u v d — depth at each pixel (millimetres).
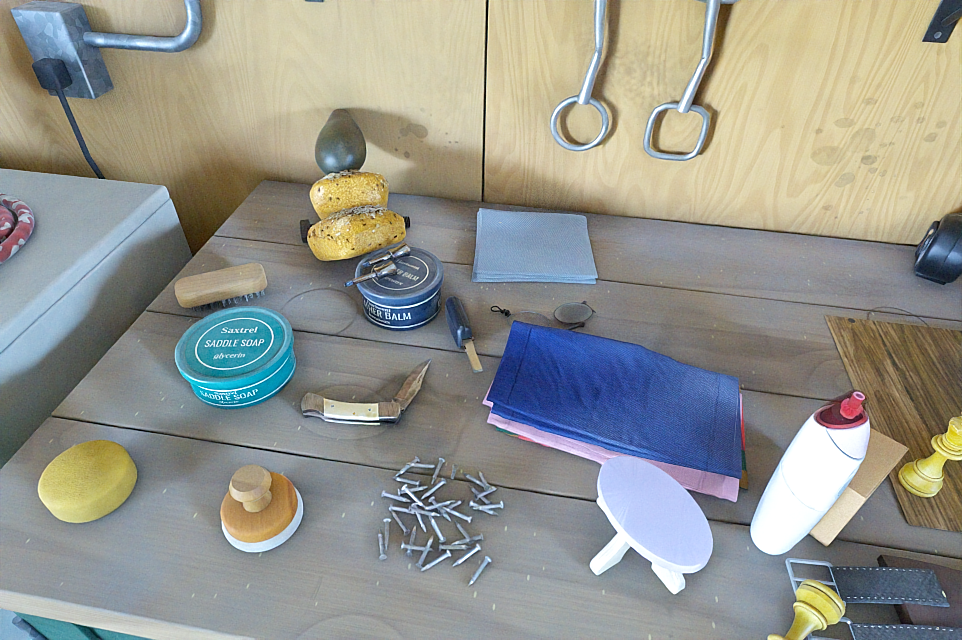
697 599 442
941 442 482
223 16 755
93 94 811
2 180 816
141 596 436
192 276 665
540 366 598
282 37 760
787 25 658
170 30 779
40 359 646
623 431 537
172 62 808
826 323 676
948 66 658
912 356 636
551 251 763
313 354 625
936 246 698
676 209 825
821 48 667
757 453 541
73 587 441
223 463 523
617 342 612
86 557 458
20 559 456
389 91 783
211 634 420
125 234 749
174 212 839
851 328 668
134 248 768
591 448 529
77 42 774
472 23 711
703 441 531
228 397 556
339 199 705
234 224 808
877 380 609
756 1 648
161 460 524
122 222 745
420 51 743
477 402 580
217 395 554
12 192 793
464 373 609
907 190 755
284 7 735
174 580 446
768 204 798
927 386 604
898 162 734
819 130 725
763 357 633
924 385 605
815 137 731
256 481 444
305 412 557
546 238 785
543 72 735
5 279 655
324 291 704
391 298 618
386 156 847
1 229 700
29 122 910
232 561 457
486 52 744
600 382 582
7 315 611
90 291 704
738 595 444
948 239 692
